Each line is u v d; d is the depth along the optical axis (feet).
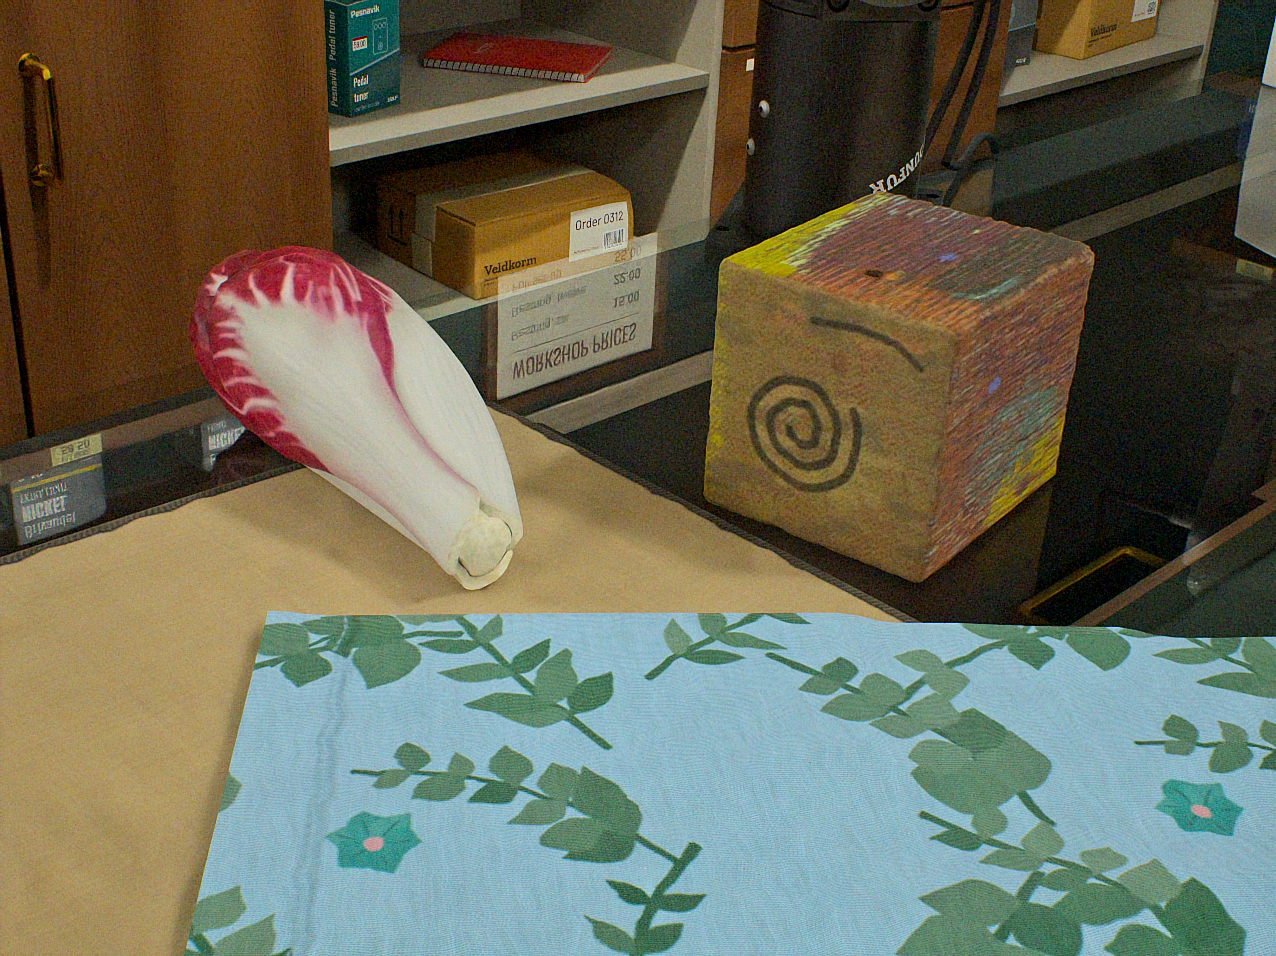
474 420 1.336
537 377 1.803
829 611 1.300
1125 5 9.519
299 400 1.353
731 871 1.005
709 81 7.006
